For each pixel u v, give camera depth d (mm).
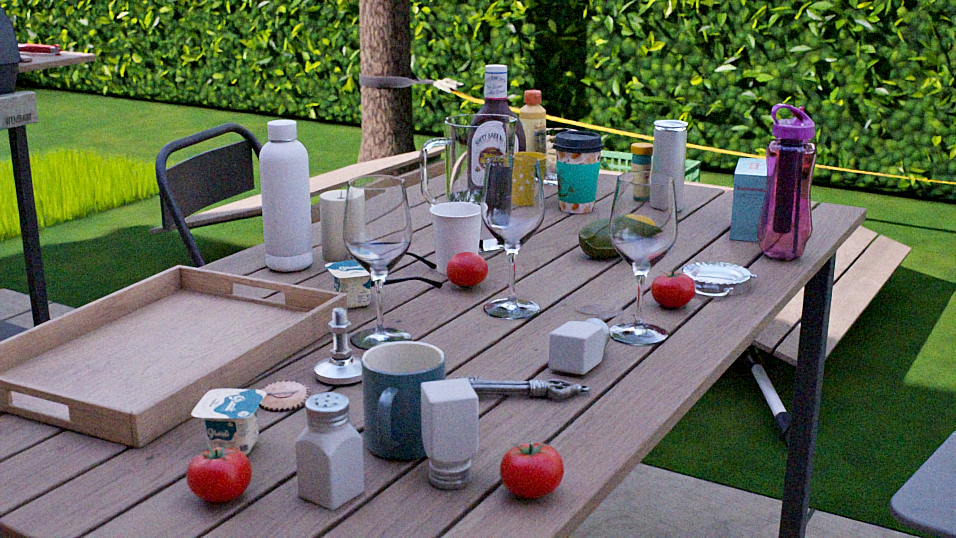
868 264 3490
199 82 7000
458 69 5947
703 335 1408
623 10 5373
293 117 6727
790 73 5029
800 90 4994
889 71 4796
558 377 1285
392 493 1033
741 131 5226
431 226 1880
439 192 2098
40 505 1008
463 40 5894
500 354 1350
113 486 1043
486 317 1470
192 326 1422
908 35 4714
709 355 1346
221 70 6872
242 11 6652
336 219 1666
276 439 1137
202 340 1377
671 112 5386
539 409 1204
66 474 1064
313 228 1869
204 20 6833
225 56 6823
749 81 5113
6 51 2930
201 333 1399
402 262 1693
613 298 1540
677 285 1473
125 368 1294
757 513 2408
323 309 1394
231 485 992
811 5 4852
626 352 1356
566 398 1231
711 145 5324
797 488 2128
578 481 1054
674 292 1473
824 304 2001
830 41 4856
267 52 6592
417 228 1869
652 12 5298
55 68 7703
